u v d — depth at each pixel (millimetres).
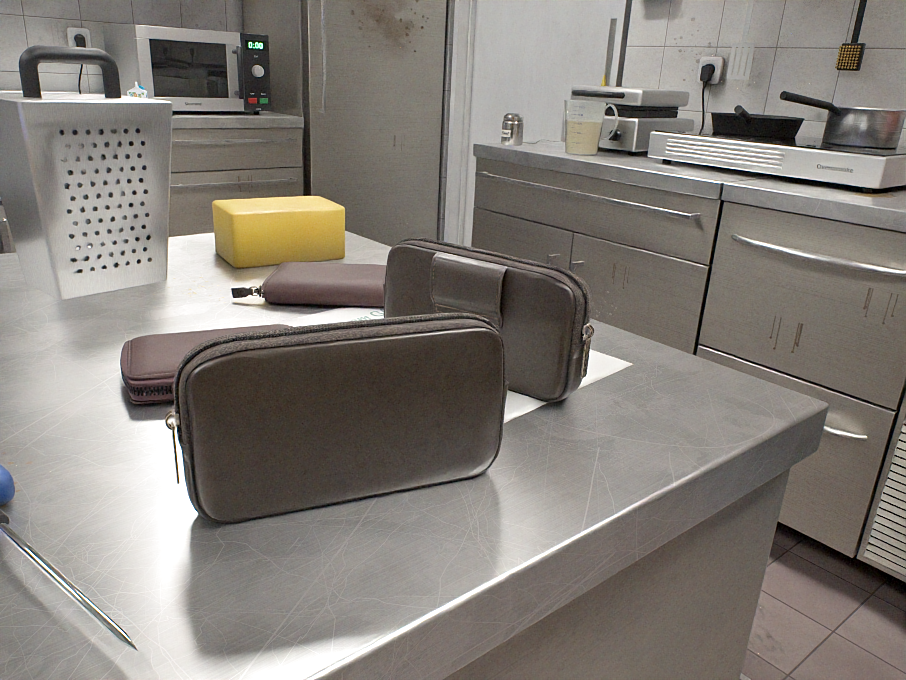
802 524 1678
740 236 1640
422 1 3141
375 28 3036
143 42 2579
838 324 1530
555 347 475
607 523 367
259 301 673
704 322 1774
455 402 372
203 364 316
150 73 2624
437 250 515
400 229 3434
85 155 622
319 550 333
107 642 275
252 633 283
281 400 333
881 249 1439
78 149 616
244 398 326
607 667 450
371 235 3338
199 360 318
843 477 1584
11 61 2763
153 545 331
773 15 2185
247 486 342
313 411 341
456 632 311
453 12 3267
